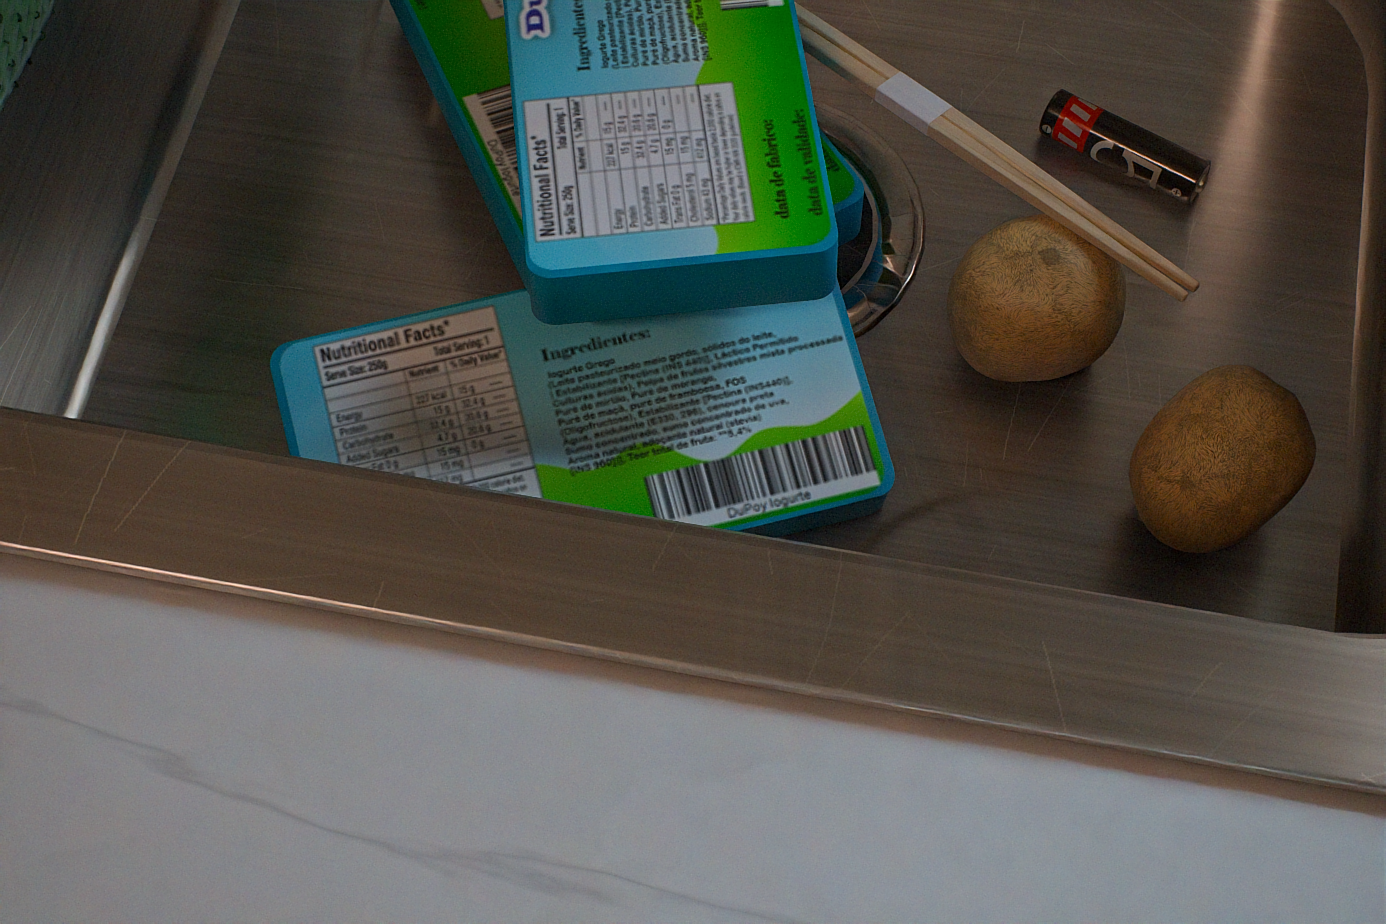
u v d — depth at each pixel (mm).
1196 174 674
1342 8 722
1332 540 630
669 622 407
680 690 405
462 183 690
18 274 614
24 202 612
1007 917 385
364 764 399
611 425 618
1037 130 699
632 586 411
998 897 386
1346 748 395
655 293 591
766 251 585
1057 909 385
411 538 416
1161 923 384
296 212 685
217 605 414
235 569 413
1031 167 628
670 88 617
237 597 414
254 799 395
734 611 408
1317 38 716
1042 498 636
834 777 397
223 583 412
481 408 617
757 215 592
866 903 386
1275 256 676
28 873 389
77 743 401
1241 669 402
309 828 393
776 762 398
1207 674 402
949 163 693
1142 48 714
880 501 624
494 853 391
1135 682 401
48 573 417
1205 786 396
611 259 585
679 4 635
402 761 399
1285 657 403
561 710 403
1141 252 613
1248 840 391
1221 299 668
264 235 681
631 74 621
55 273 636
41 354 634
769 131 608
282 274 674
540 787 396
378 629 411
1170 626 406
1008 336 619
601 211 594
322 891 387
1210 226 681
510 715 403
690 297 593
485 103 644
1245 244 678
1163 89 706
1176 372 656
